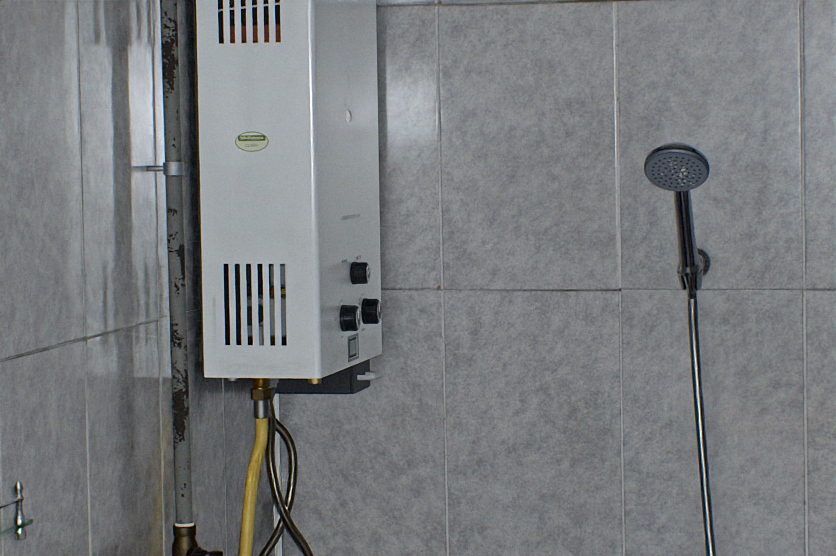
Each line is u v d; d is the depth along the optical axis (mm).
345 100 3261
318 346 3140
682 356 3381
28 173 2637
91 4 2821
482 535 3466
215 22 3139
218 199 3155
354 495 3505
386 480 3493
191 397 3167
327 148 3173
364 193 3358
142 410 2987
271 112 3130
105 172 2863
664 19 3355
